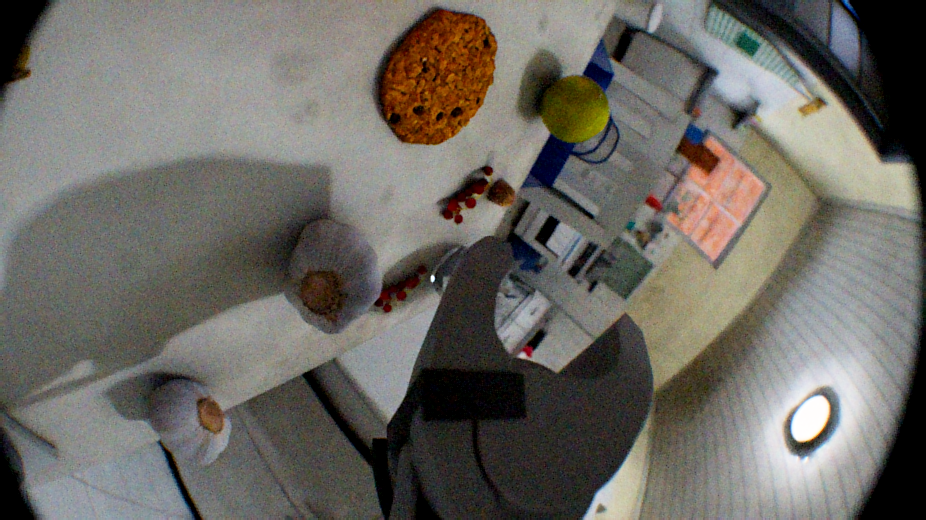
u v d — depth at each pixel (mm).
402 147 158
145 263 77
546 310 2156
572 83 188
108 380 73
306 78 90
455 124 161
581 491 55
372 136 136
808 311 909
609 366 96
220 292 121
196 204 86
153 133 56
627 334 112
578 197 2363
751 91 1038
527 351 1832
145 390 100
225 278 119
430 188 206
